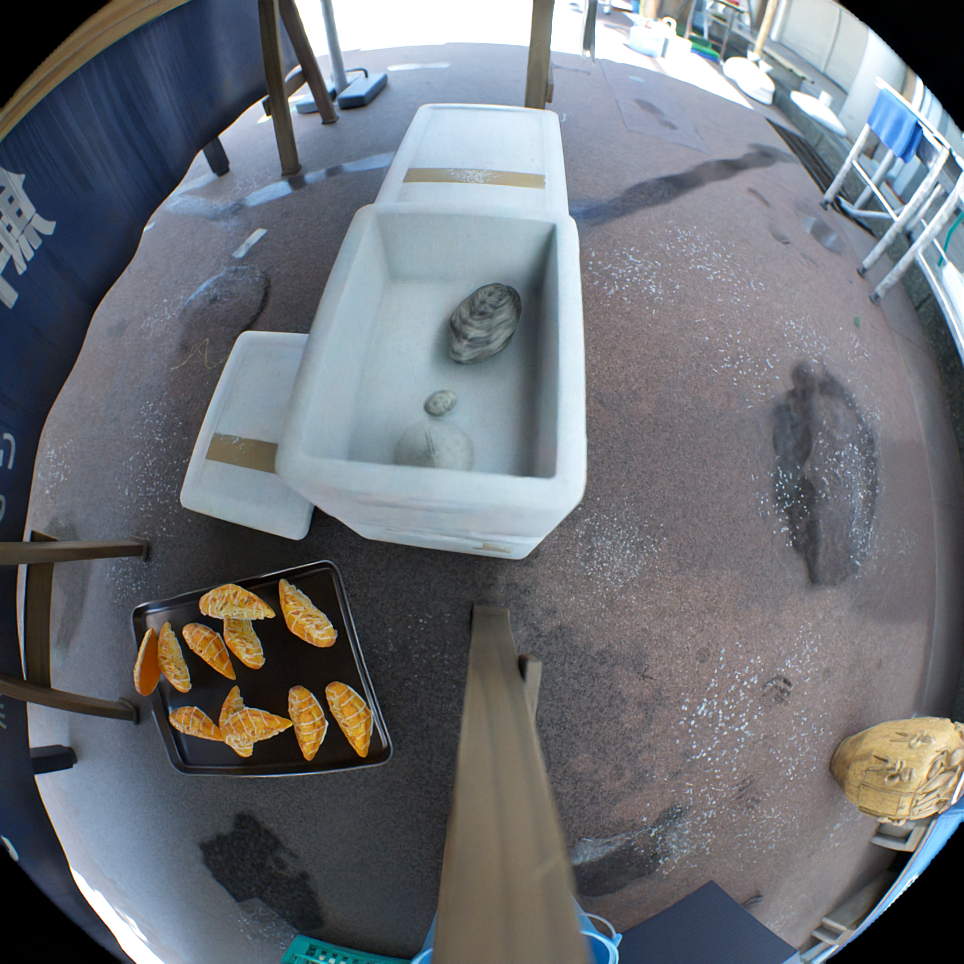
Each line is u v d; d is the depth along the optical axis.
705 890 0.434
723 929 0.289
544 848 0.133
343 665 0.608
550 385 0.424
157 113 0.438
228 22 0.434
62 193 0.322
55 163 0.262
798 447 0.714
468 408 0.507
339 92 1.076
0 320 0.289
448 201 0.598
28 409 0.412
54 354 0.440
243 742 0.516
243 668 0.600
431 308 0.548
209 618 0.622
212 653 0.578
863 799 0.334
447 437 0.488
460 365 0.523
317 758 0.562
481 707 0.293
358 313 0.464
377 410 0.506
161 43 0.300
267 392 0.698
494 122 0.688
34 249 0.321
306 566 0.634
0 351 0.312
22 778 0.232
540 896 0.101
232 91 0.637
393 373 0.520
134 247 0.572
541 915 0.090
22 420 0.401
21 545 0.344
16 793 0.187
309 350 0.387
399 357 0.527
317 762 0.560
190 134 0.596
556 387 0.384
